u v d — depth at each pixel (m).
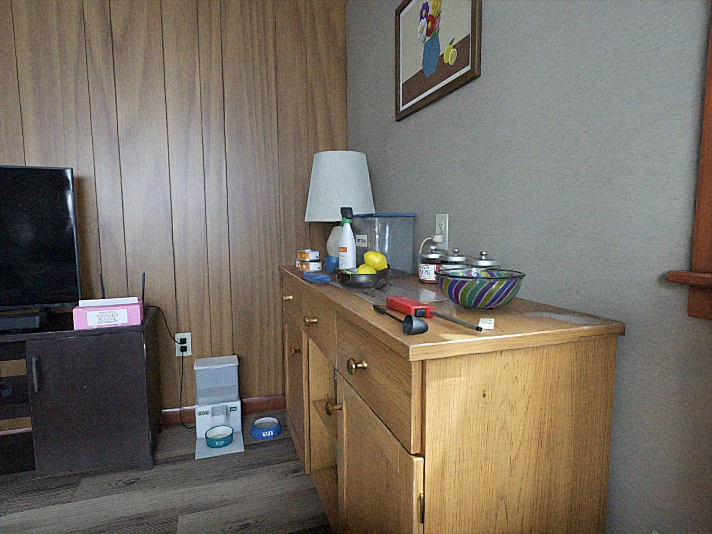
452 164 1.263
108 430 1.604
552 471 0.730
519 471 0.706
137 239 1.942
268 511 1.437
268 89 2.064
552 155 0.892
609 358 0.748
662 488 0.697
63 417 1.550
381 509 0.798
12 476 1.532
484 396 0.667
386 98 1.710
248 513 1.427
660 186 0.680
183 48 1.927
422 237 1.462
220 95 1.997
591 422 0.749
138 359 1.613
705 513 0.636
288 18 2.062
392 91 1.652
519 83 0.978
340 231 1.717
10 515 1.424
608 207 0.771
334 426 1.271
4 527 1.367
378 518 0.816
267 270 2.149
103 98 1.845
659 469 0.700
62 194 1.671
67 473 1.665
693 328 0.642
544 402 0.709
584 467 0.754
